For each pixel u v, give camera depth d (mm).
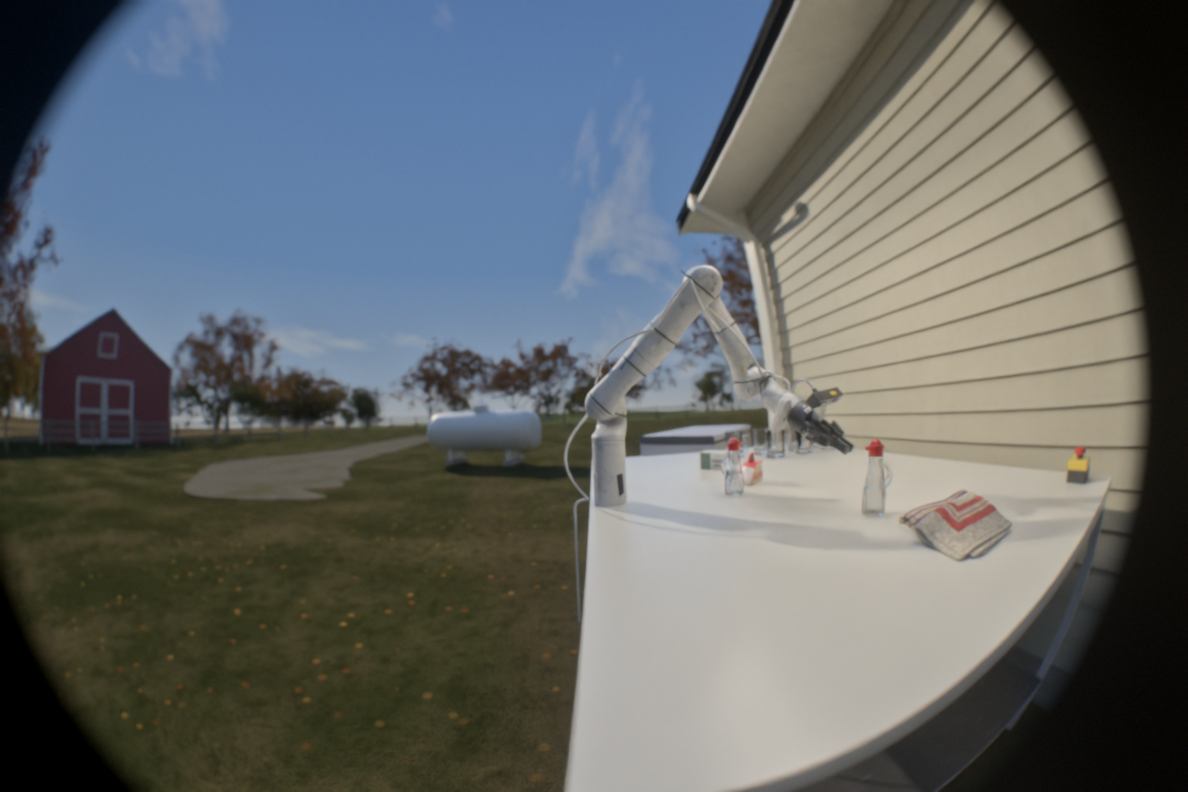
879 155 869
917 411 950
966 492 346
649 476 1287
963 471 543
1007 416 486
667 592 420
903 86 542
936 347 827
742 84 1223
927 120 525
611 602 411
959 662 97
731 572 446
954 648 117
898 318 1034
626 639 322
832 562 391
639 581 464
